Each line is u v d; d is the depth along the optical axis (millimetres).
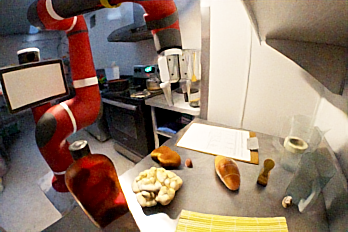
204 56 695
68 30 431
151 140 1361
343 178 198
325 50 300
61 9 260
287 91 523
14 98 323
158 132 1239
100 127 2020
